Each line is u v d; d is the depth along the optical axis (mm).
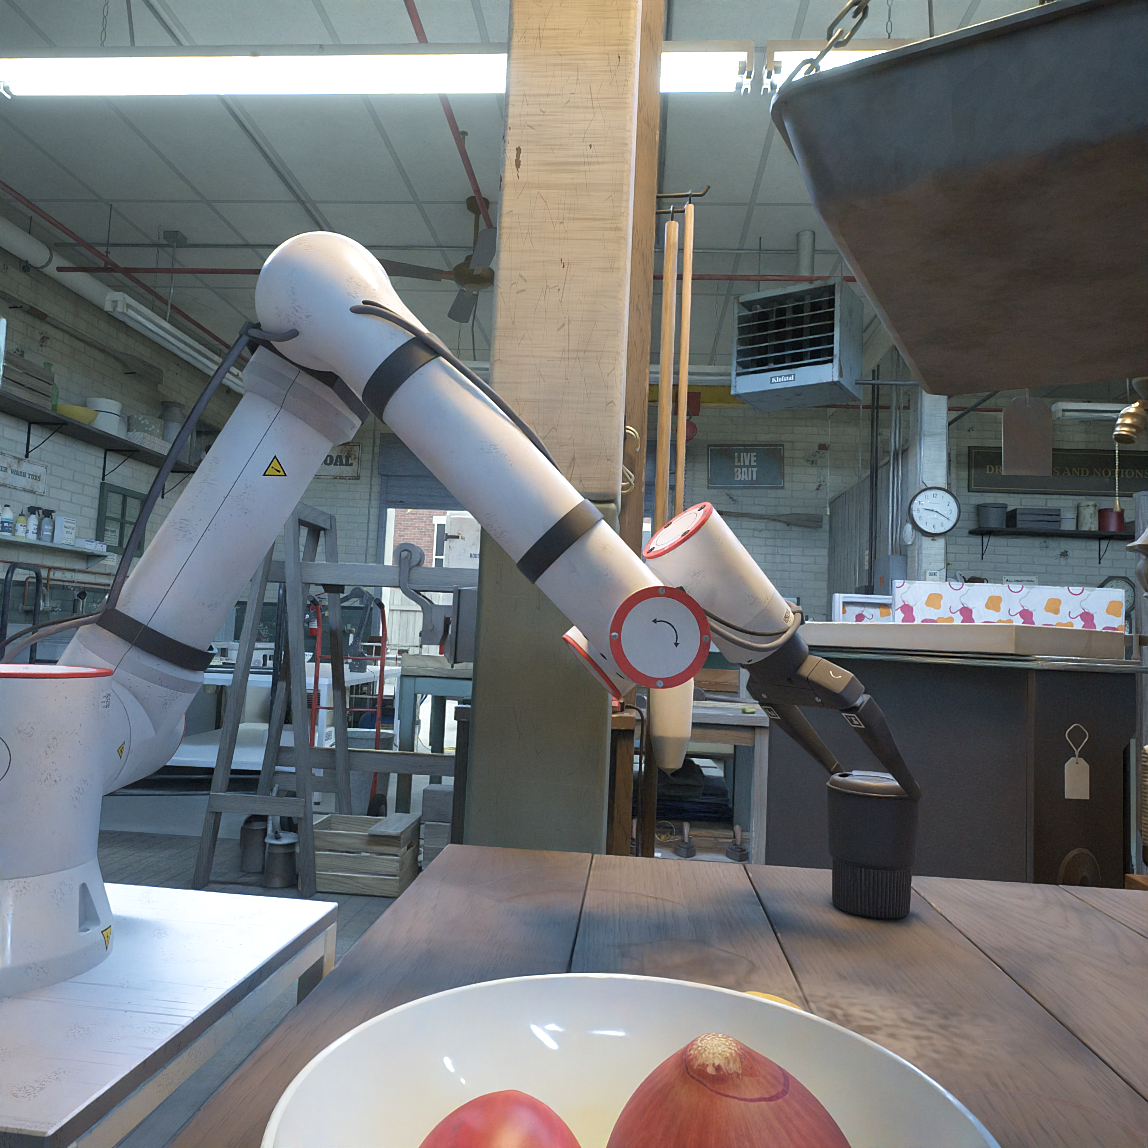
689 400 6143
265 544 798
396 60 2652
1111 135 276
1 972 569
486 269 4614
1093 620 3591
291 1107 302
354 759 3837
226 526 764
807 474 7902
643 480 1536
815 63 326
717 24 3290
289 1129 296
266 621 8192
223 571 770
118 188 4769
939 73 296
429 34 3419
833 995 650
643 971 680
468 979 648
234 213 4998
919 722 1430
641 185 1580
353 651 5792
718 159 4207
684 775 4081
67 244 5493
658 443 1607
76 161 4504
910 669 1456
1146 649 3756
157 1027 536
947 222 329
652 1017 417
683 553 776
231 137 4213
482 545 1129
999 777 1288
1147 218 319
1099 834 1294
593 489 1122
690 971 684
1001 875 1273
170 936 690
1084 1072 547
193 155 4393
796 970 697
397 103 3878
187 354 5595
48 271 5290
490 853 1021
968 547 7737
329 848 3357
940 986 677
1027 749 1251
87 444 6071
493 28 3369
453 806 1391
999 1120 486
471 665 4125
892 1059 353
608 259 1145
